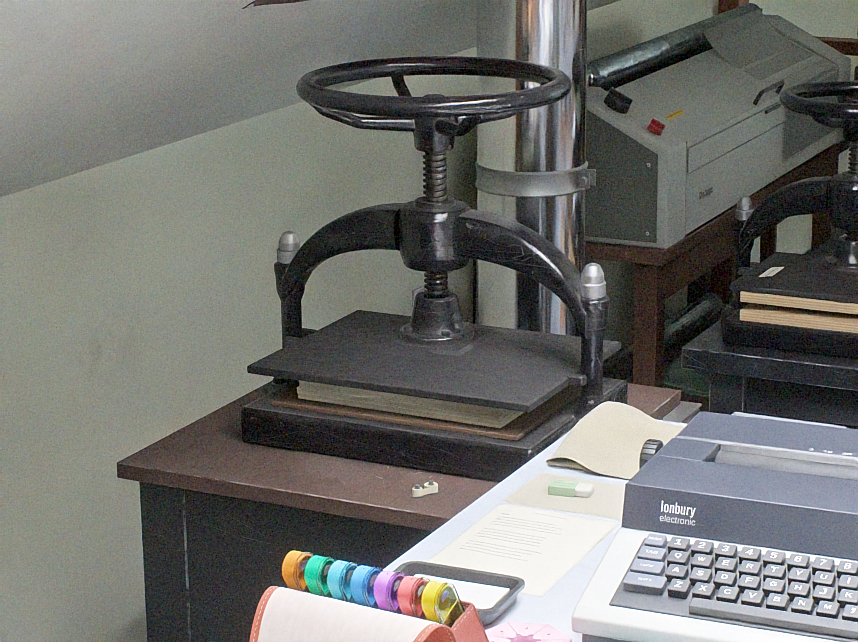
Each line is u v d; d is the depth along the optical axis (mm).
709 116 4567
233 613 2815
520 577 2208
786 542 2044
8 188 3137
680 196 4363
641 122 4345
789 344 3830
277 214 3899
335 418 2820
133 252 3497
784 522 2045
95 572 3499
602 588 2025
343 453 2815
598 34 5180
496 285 3762
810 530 2036
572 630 2004
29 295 3259
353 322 3043
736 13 5195
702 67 4852
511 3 3615
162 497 2821
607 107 4334
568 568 2232
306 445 2838
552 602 2150
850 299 3769
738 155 4669
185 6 2650
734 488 2090
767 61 5091
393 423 2797
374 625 1903
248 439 2878
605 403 2635
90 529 3473
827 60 5298
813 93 3899
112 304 3459
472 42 4477
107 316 3450
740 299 3859
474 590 2145
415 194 4391
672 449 2203
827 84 3914
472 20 4168
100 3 2397
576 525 2346
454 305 2872
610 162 4329
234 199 3760
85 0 2347
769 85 4929
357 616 1918
